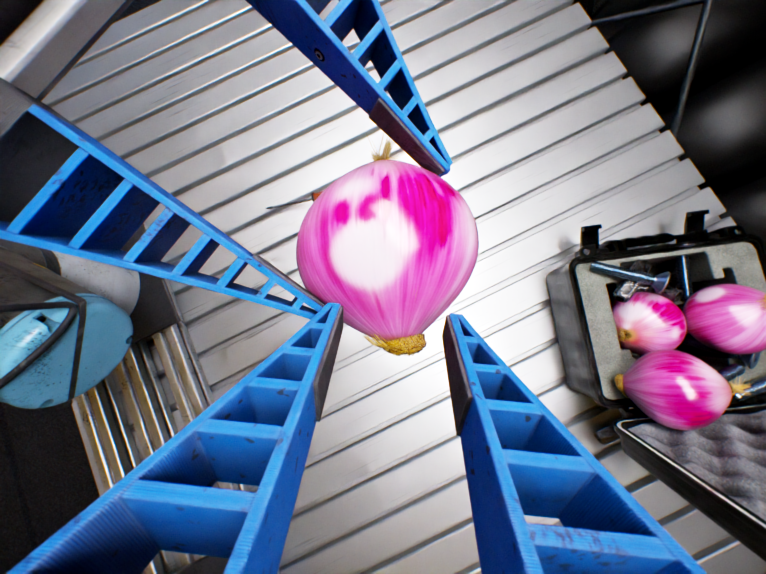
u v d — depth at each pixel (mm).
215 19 492
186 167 459
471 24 466
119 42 498
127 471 381
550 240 415
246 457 56
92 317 228
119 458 379
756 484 218
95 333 236
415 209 92
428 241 93
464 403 66
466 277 109
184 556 358
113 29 500
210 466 58
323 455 405
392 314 102
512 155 434
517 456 52
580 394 386
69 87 490
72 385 236
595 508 51
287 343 76
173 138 467
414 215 92
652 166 421
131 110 478
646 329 317
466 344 80
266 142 458
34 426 1275
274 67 474
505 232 420
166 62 486
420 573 369
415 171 102
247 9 494
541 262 413
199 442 54
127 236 97
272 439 52
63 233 89
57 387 226
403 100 109
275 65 475
